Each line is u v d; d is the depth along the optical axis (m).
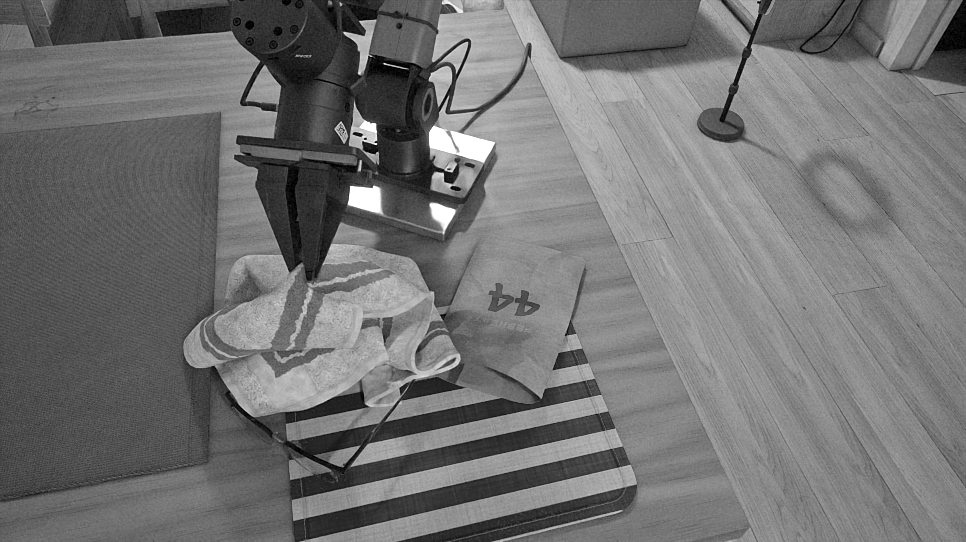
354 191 0.844
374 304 0.673
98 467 0.616
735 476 1.434
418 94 0.749
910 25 2.334
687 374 1.594
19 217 0.810
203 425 0.644
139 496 0.604
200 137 0.916
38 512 0.592
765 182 2.040
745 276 1.797
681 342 1.652
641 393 0.689
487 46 1.093
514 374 0.657
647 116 2.231
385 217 0.819
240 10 0.499
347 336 0.615
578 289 0.774
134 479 0.614
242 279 0.720
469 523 0.595
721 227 1.911
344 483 0.614
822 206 1.981
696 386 1.573
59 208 0.822
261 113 0.962
